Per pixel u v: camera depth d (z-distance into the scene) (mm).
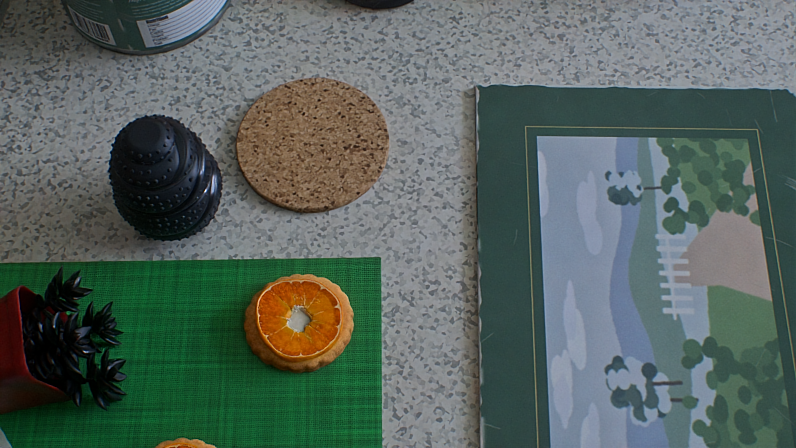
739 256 631
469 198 658
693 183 654
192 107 693
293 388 601
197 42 717
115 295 630
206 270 636
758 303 617
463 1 729
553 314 616
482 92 689
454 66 704
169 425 593
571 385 596
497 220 645
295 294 614
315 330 604
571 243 637
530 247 636
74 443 589
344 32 719
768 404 589
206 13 706
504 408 591
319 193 655
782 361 600
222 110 691
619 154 665
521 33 715
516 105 683
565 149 667
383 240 645
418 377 605
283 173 662
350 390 600
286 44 715
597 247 635
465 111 687
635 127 674
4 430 593
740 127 672
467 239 645
